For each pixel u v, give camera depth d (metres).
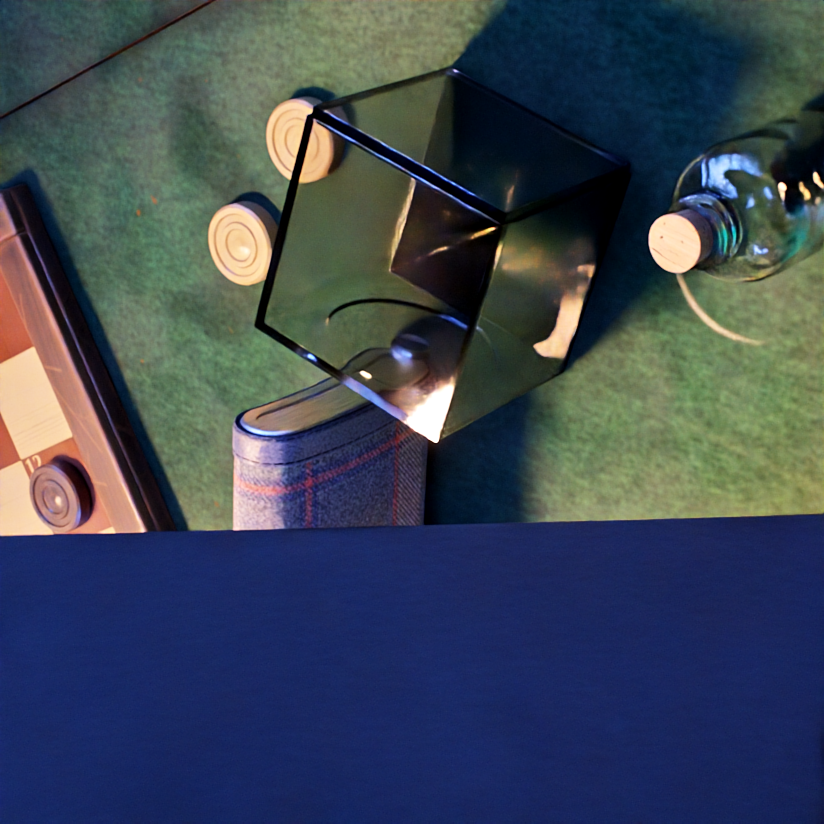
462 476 0.707
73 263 0.794
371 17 0.673
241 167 0.727
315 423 0.639
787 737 0.064
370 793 0.062
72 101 0.768
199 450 0.782
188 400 0.777
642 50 0.616
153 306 0.774
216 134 0.729
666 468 0.655
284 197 0.719
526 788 0.062
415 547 0.077
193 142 0.737
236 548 0.078
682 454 0.650
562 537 0.078
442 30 0.658
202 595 0.074
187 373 0.773
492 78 0.652
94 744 0.065
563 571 0.075
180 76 0.732
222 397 0.766
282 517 0.640
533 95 0.644
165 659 0.070
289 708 0.067
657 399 0.650
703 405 0.640
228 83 0.719
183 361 0.773
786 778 0.061
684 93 0.612
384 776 0.063
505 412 0.688
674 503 0.657
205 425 0.776
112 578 0.076
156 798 0.062
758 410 0.628
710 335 0.631
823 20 0.578
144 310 0.778
